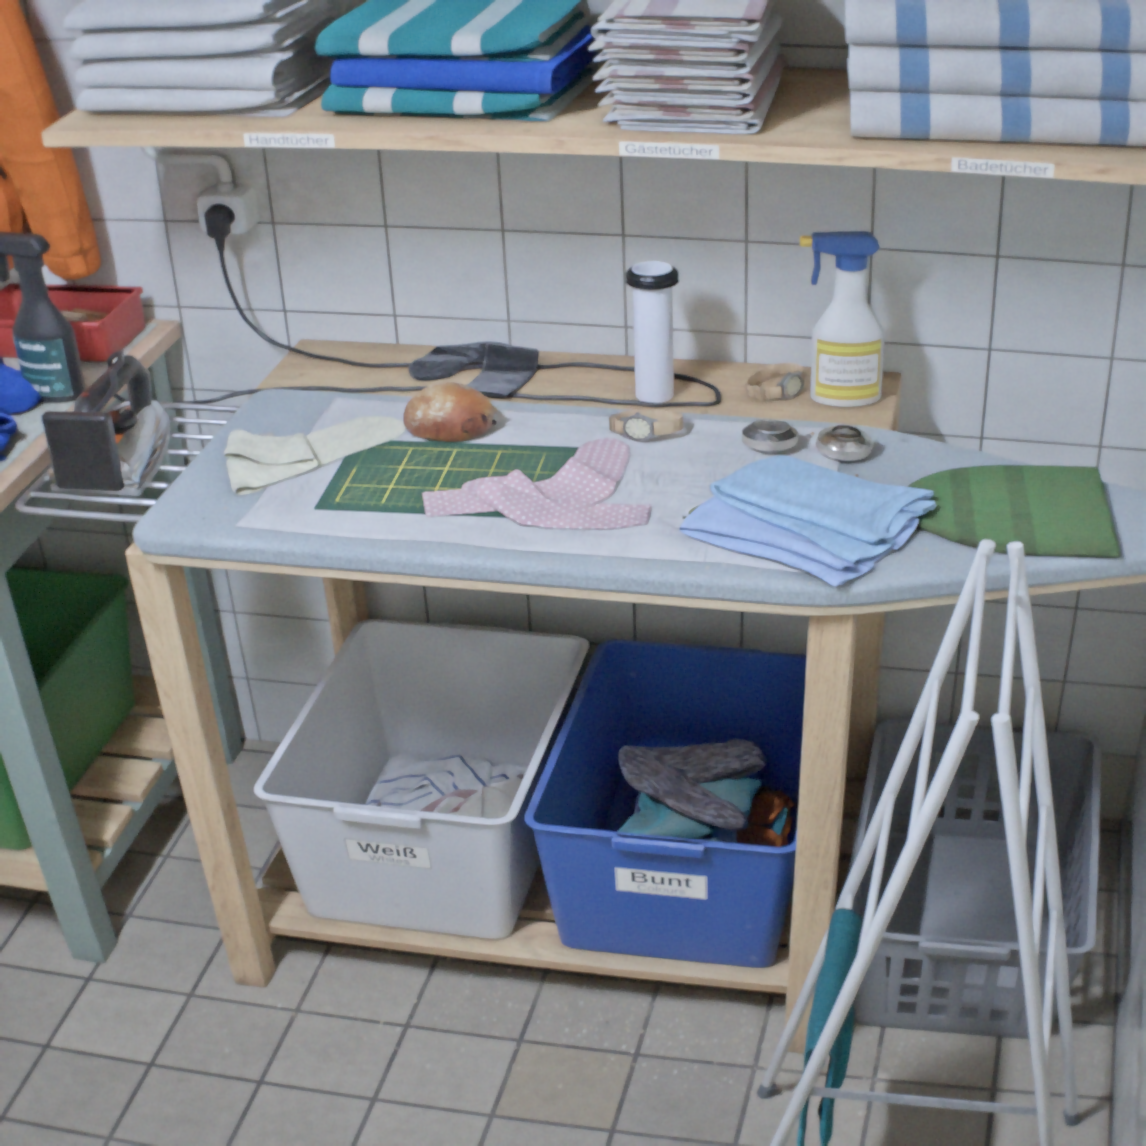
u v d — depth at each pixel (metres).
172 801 2.931
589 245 2.395
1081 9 1.806
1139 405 2.381
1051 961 1.966
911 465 2.141
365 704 2.756
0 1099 2.354
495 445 2.203
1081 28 1.810
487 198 2.380
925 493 2.035
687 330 2.445
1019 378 2.393
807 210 2.305
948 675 2.714
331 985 2.555
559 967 2.470
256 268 2.510
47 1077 2.392
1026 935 1.660
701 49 1.896
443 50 1.962
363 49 1.977
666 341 2.298
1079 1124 2.277
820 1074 2.381
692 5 1.920
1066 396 2.395
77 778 2.708
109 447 2.083
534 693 2.754
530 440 2.217
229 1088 2.378
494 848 2.365
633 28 1.895
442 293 2.481
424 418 2.195
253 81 2.012
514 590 1.995
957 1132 2.278
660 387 2.334
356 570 2.018
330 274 2.495
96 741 2.758
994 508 2.032
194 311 2.573
